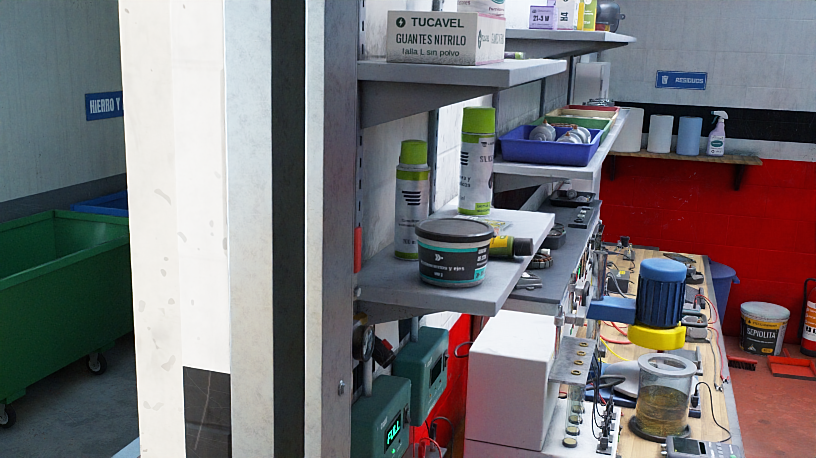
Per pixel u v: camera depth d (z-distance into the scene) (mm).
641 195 5312
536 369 1763
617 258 3809
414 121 1474
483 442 1840
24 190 4538
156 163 868
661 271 2212
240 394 895
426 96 1133
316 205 819
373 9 1214
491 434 1828
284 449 925
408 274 1186
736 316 5298
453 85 1118
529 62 1318
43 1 4533
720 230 5213
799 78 4893
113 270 4120
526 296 2091
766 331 4953
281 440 914
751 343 5019
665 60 5093
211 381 907
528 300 2093
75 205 4747
